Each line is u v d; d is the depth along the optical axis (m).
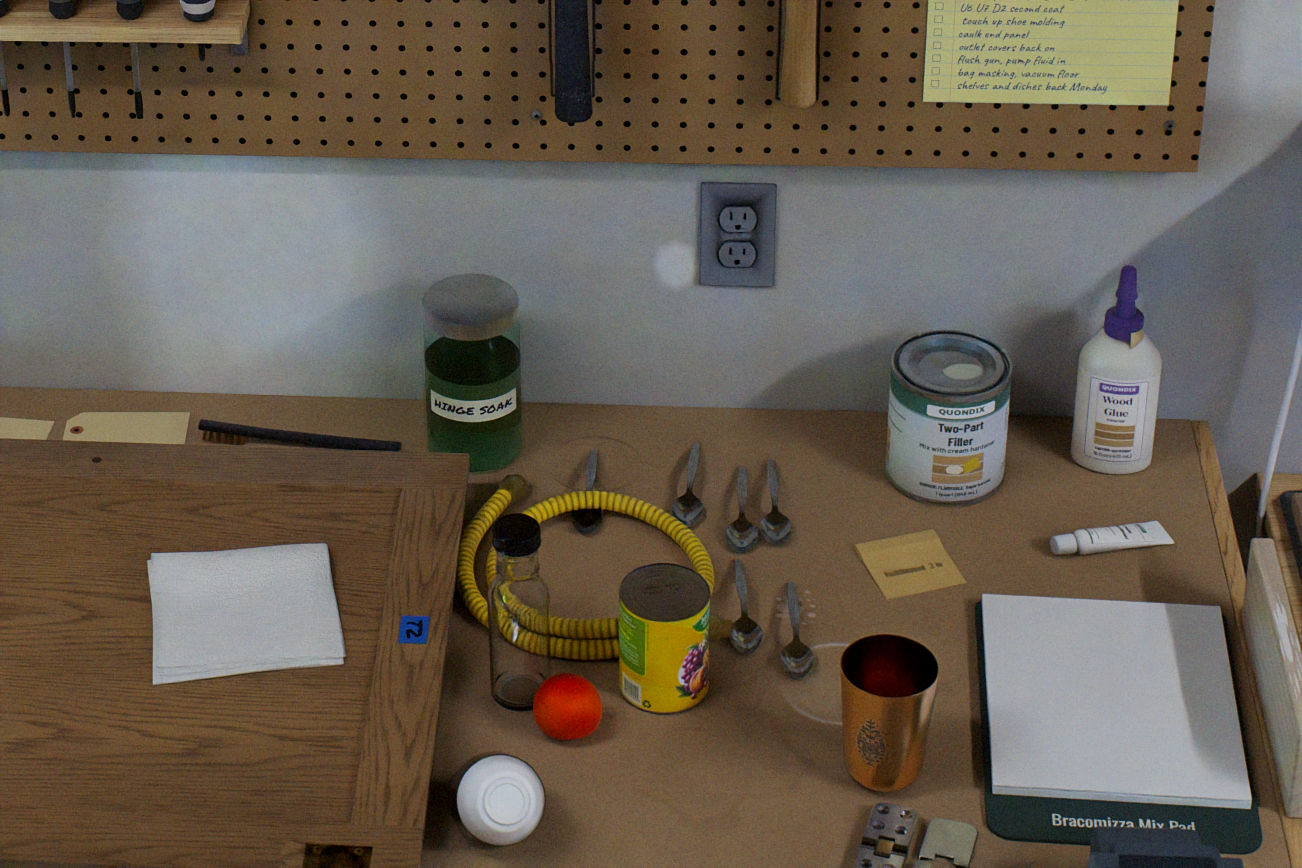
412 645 2.512
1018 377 2.829
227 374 2.939
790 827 2.375
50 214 2.876
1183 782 2.374
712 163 2.730
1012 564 2.650
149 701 2.473
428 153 2.762
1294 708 2.335
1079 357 2.730
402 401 2.921
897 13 2.634
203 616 2.557
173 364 2.942
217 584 2.591
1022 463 2.779
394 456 2.748
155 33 2.665
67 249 2.893
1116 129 2.662
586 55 2.637
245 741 2.424
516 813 2.317
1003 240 2.759
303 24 2.714
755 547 2.692
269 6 2.709
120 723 2.451
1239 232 2.724
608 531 2.724
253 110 2.763
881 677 2.419
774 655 2.560
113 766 2.405
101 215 2.869
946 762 2.430
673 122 2.714
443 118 2.742
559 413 2.890
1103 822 2.353
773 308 2.826
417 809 2.336
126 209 2.862
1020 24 2.623
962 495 2.721
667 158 2.733
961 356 2.738
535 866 2.352
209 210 2.850
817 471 2.786
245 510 2.696
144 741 2.430
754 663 2.552
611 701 2.519
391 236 2.840
